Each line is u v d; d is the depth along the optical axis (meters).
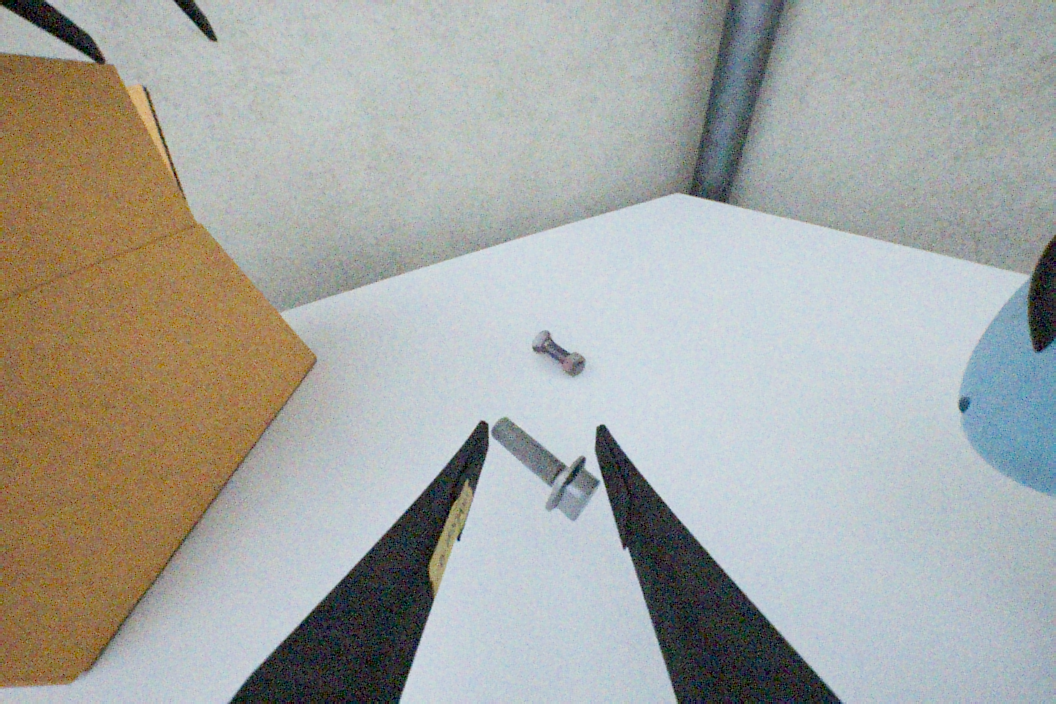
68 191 0.166
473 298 0.422
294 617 0.166
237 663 0.153
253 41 0.381
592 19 0.501
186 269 0.233
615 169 0.682
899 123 0.422
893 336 0.258
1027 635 0.121
